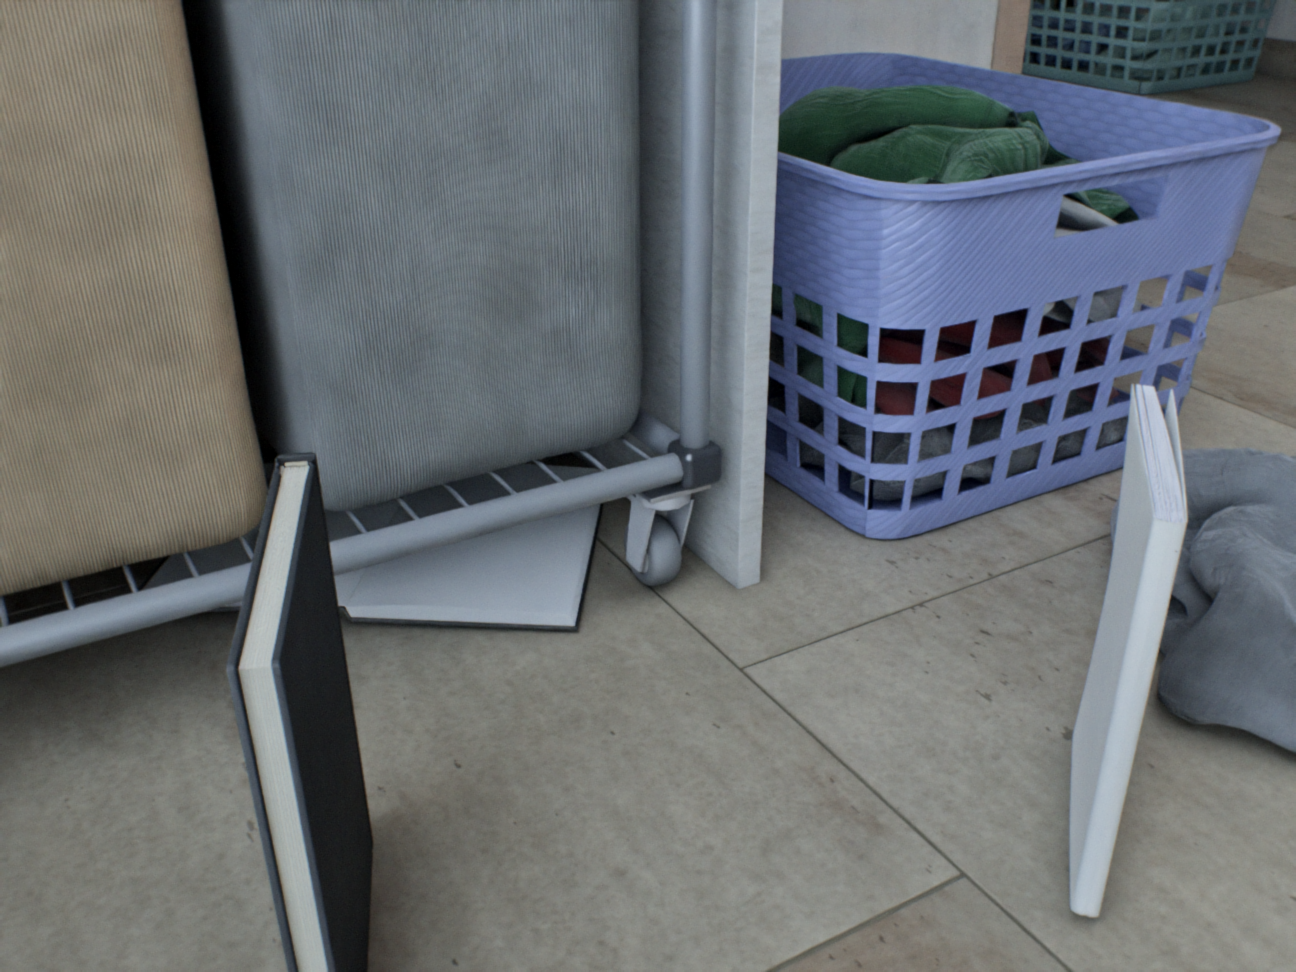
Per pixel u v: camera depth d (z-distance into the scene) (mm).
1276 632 652
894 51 1280
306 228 605
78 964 540
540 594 783
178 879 585
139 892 578
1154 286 1375
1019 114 1023
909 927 555
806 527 887
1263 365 1161
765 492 937
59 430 587
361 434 663
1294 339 1222
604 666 736
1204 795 631
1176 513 466
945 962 537
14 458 582
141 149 550
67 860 597
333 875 454
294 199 596
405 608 769
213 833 612
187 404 609
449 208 645
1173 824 613
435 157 630
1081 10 2522
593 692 714
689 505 779
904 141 857
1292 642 649
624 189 688
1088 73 2557
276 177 591
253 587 416
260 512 658
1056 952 542
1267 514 715
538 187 665
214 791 640
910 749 666
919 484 895
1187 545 765
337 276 623
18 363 565
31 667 740
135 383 594
